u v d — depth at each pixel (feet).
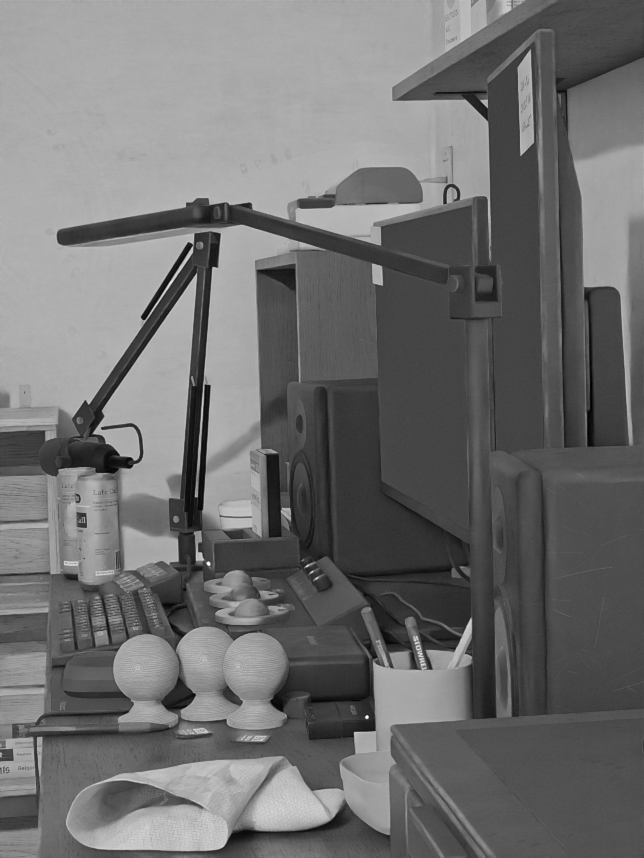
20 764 10.051
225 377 10.993
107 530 8.230
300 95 10.940
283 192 10.966
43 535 10.813
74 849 4.378
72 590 8.301
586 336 5.329
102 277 10.852
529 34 6.327
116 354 10.894
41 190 10.769
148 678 5.539
